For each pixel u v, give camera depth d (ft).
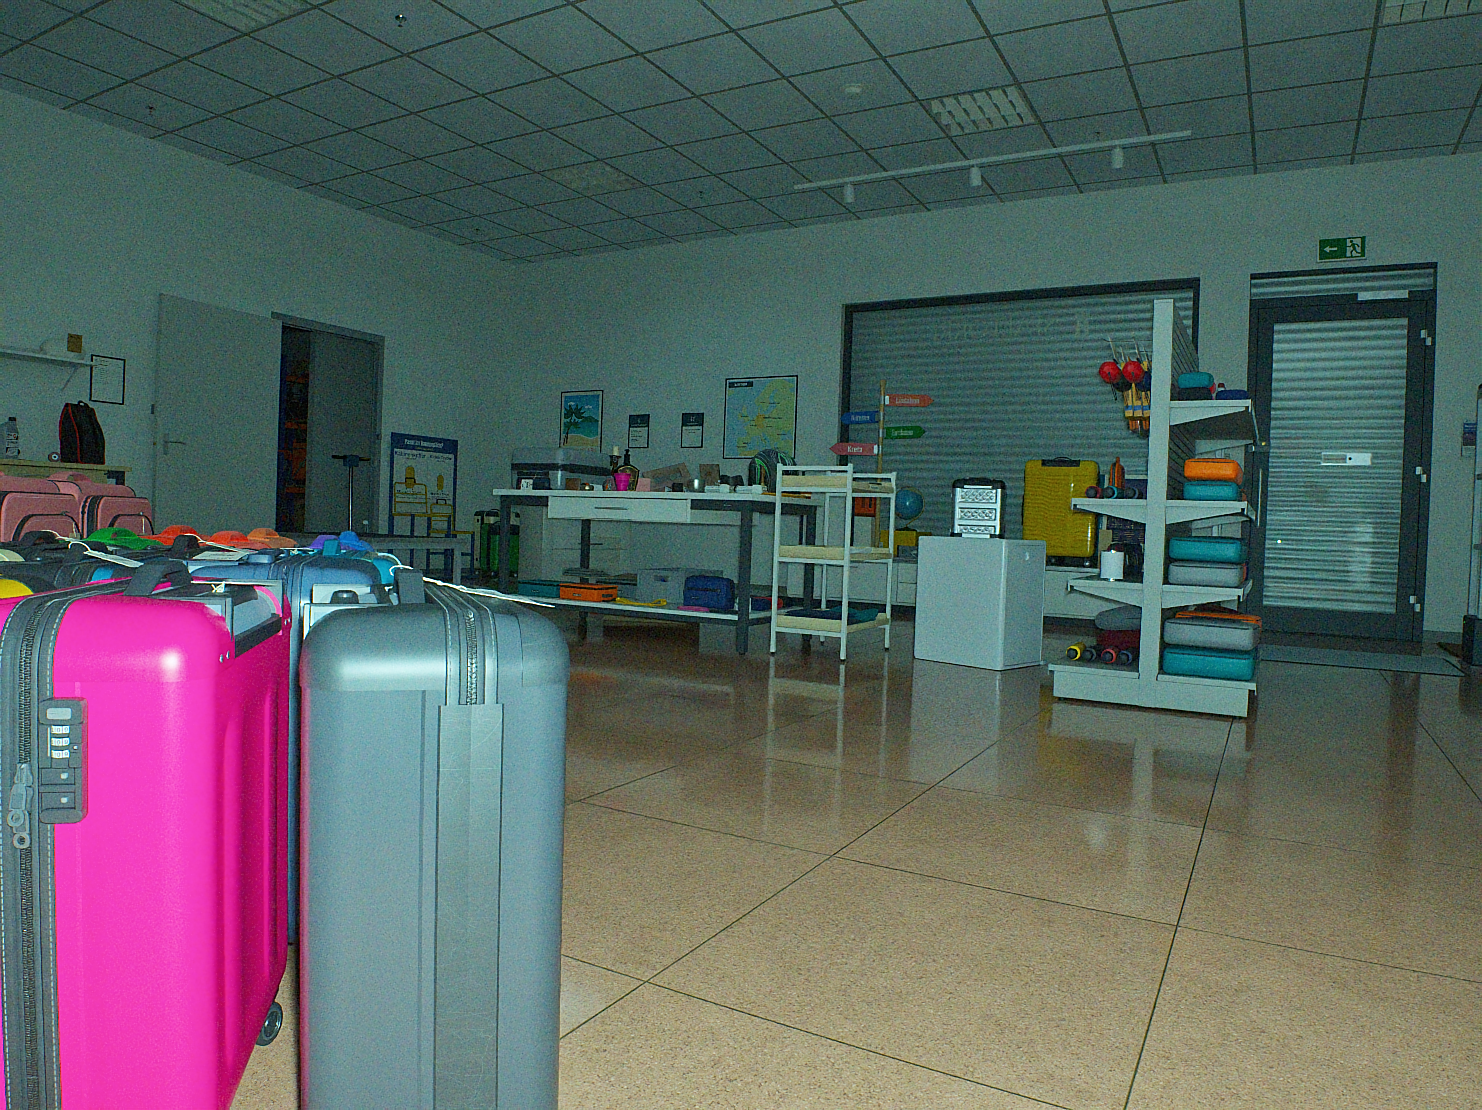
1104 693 11.488
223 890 2.623
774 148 21.733
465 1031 2.452
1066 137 20.376
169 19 16.307
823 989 4.161
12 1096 2.252
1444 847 6.283
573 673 12.493
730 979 4.226
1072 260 23.848
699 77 18.306
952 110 19.846
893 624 20.454
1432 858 6.055
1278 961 4.519
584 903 5.014
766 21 16.104
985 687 12.540
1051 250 24.096
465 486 31.242
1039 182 23.131
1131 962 4.496
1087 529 21.319
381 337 28.037
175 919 2.369
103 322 21.204
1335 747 9.406
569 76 18.416
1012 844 6.212
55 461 18.844
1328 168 21.073
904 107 19.292
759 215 26.586
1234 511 10.831
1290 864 5.919
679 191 24.845
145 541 7.065
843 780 7.683
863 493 16.298
